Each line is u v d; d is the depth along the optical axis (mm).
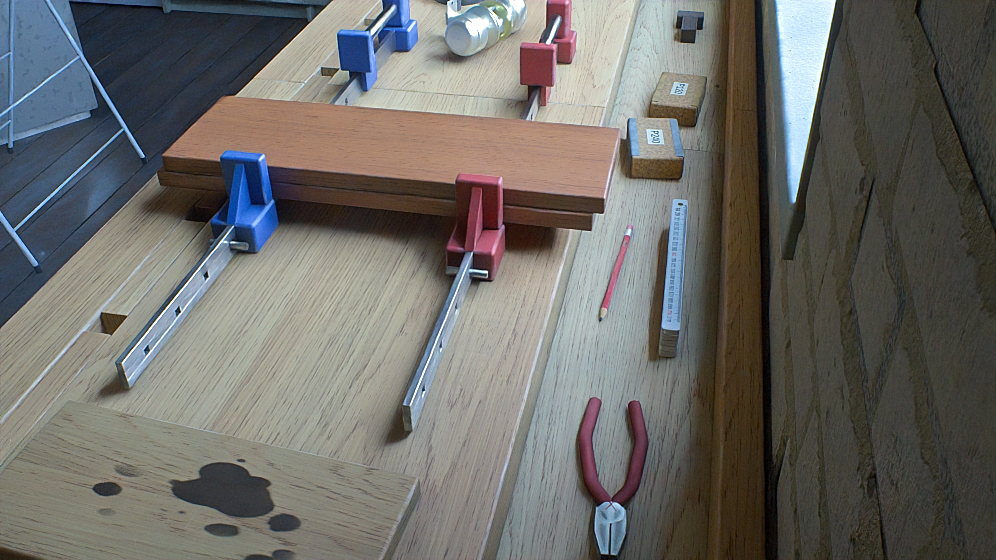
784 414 661
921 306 339
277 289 889
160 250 945
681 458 776
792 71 916
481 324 842
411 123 1012
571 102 1209
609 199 1110
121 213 1003
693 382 850
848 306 495
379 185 927
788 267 752
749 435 711
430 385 770
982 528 252
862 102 511
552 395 839
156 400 767
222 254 904
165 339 819
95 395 772
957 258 302
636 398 835
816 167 664
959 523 285
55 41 3007
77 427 714
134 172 2907
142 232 972
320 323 846
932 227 336
